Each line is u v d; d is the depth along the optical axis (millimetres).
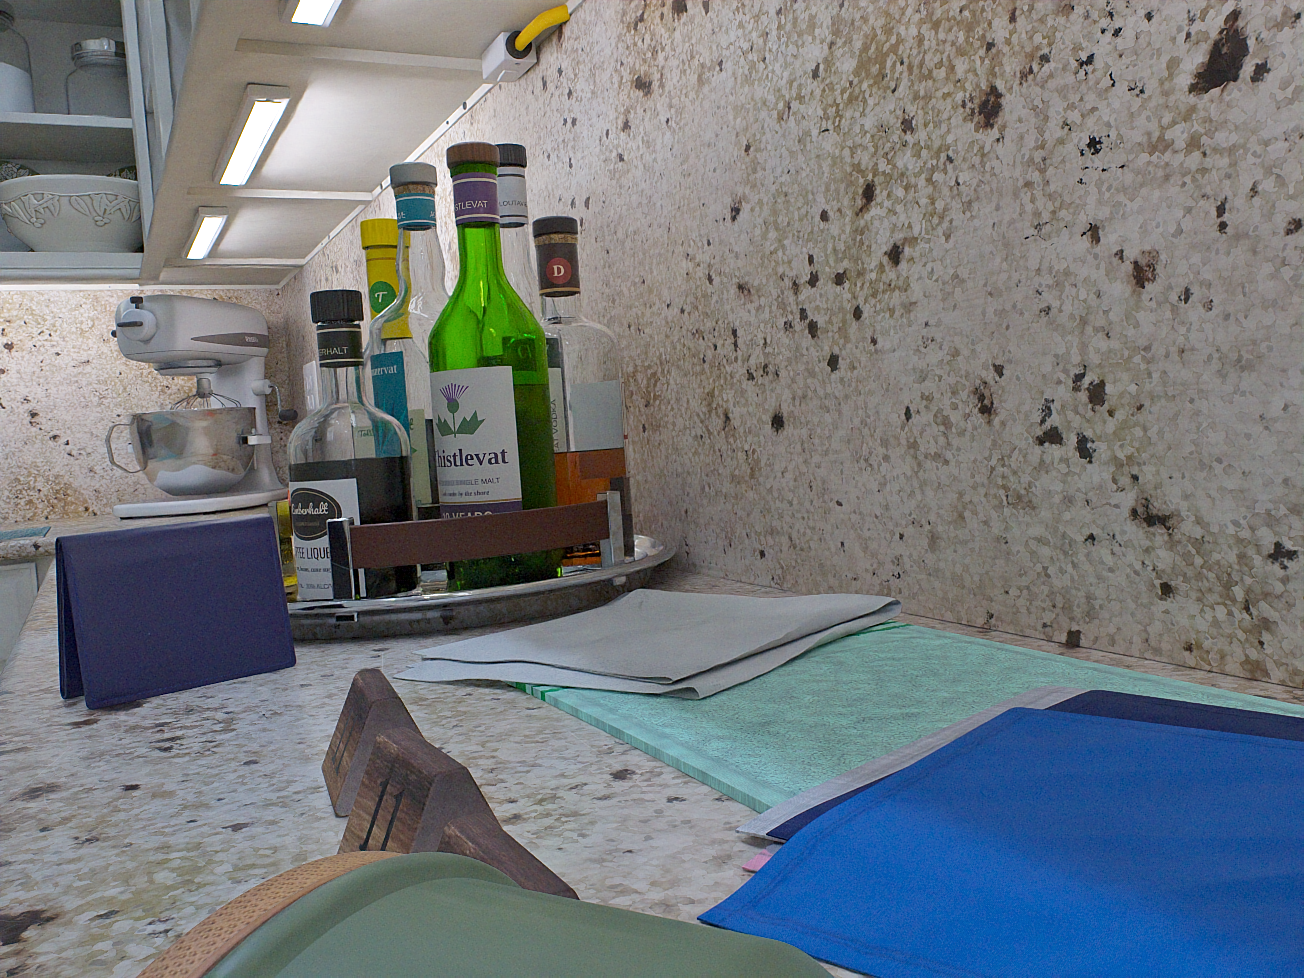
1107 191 483
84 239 2102
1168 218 457
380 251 912
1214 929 225
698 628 585
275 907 90
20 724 512
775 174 709
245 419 2209
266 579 599
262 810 367
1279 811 284
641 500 928
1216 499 449
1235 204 430
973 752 349
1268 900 236
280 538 917
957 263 569
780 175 704
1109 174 481
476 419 714
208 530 583
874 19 610
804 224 686
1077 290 502
